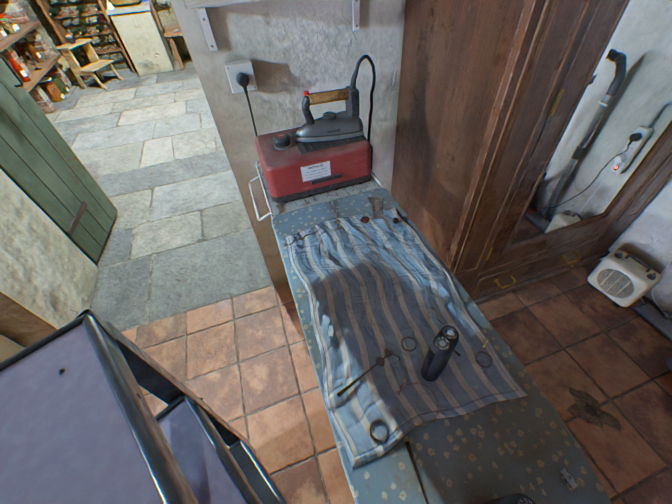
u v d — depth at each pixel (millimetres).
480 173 924
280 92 1111
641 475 1156
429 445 511
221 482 654
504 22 704
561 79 786
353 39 1076
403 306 691
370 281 742
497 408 544
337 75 1139
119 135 3238
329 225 882
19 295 1347
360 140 960
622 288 1576
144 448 365
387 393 568
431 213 1266
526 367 1444
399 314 678
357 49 1103
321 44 1053
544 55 715
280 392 1414
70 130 3369
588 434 1252
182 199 2437
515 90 760
